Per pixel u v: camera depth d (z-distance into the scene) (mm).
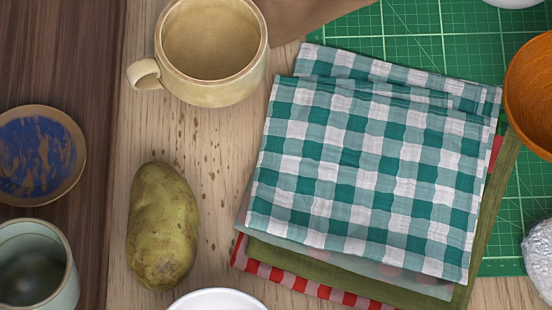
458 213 1051
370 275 1029
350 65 1111
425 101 1093
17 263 1030
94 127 1093
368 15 1137
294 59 1124
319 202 1051
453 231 1045
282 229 1030
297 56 1118
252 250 1038
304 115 1083
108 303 1039
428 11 1139
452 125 1080
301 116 1083
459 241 1043
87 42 1125
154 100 1109
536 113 1089
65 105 1101
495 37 1128
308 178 1060
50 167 1073
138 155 1089
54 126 1083
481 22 1134
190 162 1086
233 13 1112
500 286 1044
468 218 1052
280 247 1043
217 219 1067
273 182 1059
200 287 1044
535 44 1073
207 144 1093
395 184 1057
